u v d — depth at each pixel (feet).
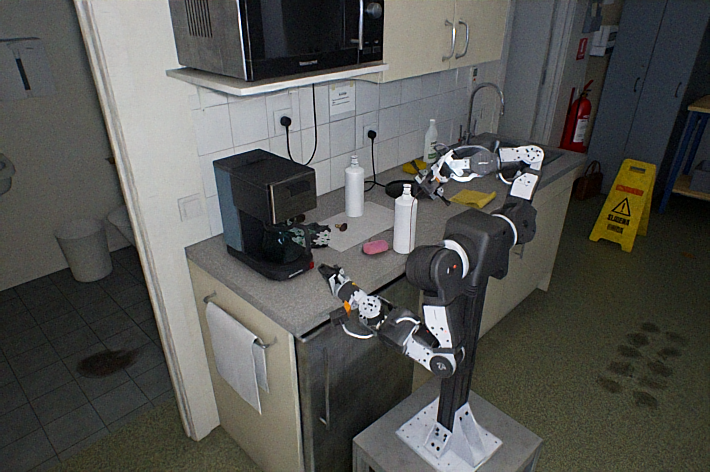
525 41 11.290
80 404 7.228
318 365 4.654
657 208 13.401
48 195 9.893
